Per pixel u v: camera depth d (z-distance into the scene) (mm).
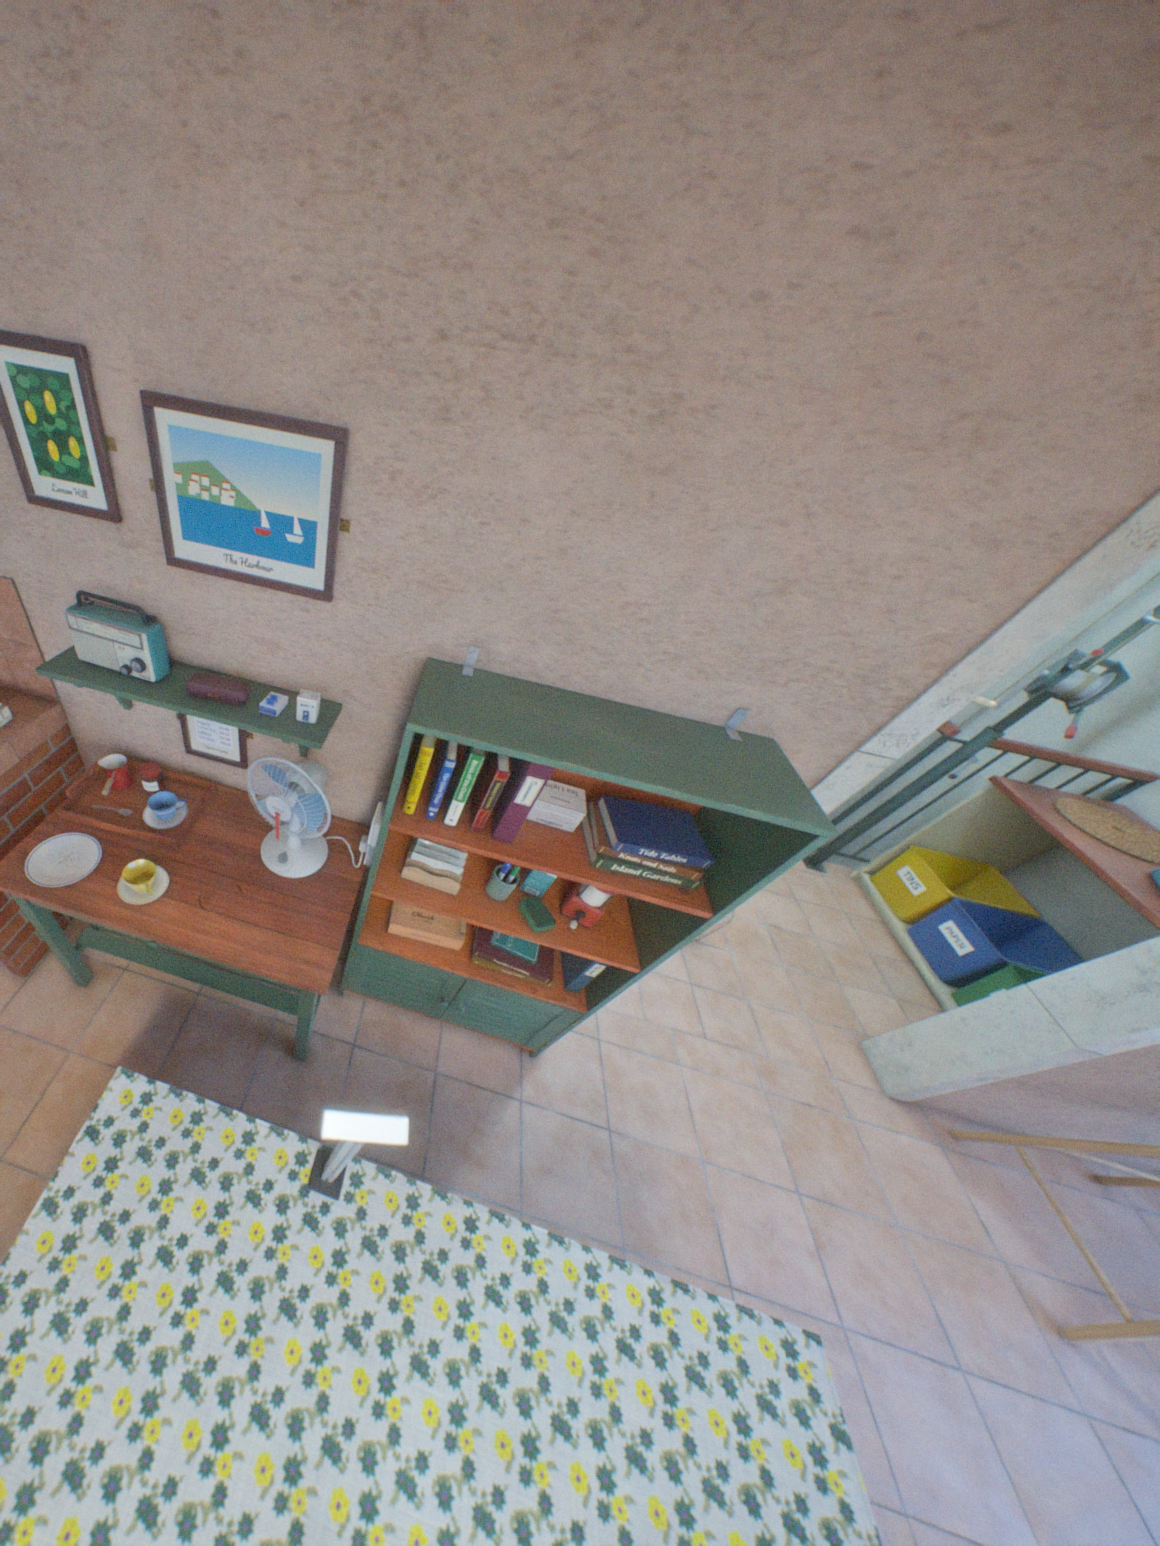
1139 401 615
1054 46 483
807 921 2436
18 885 1261
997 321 602
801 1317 1363
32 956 1774
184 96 651
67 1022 1686
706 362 690
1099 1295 1481
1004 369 626
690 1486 639
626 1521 613
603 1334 731
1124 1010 1339
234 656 1259
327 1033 1764
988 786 2190
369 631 1111
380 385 804
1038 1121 1711
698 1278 1397
